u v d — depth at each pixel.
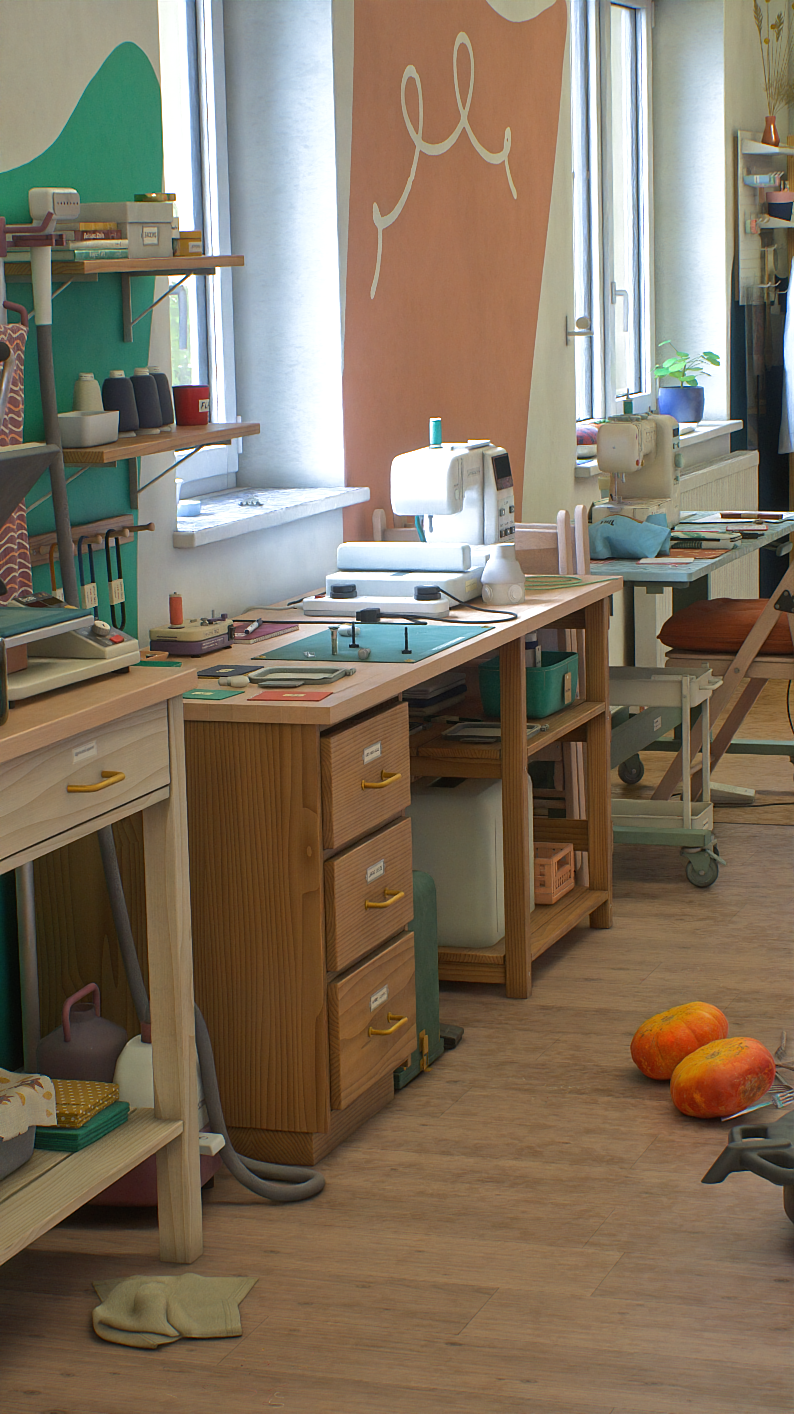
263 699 4.790
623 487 7.446
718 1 9.737
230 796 4.803
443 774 5.883
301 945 4.803
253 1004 4.847
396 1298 4.258
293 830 4.776
